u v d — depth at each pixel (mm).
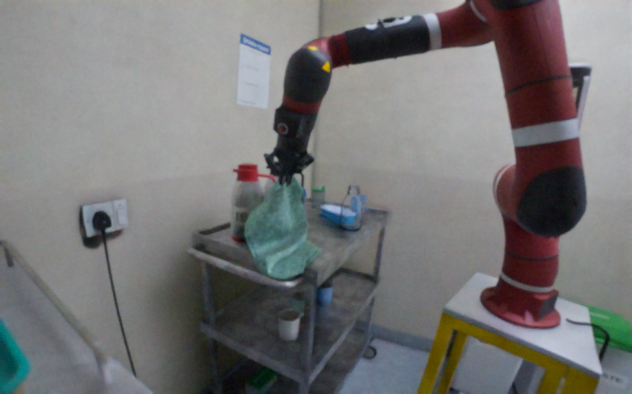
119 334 757
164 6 721
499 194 540
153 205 836
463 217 1367
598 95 981
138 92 723
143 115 753
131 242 780
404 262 1562
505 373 1075
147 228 826
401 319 1619
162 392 918
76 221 624
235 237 919
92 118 621
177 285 958
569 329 530
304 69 510
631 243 1004
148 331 856
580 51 985
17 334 271
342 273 1523
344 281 1432
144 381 845
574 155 358
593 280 1084
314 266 768
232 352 1290
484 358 1116
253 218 758
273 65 1251
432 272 1490
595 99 987
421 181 1449
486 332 571
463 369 1174
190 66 862
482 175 1288
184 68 844
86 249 654
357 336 1512
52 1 497
